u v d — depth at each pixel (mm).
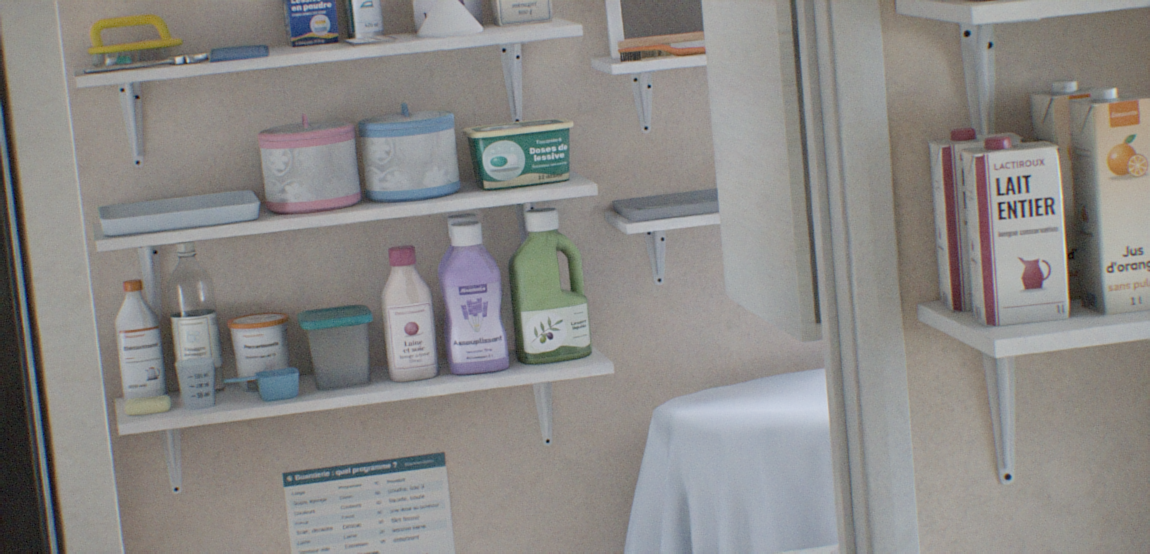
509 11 4732
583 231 4917
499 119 4860
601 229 4923
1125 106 2753
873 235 2917
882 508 2965
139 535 4846
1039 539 3017
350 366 4873
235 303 4819
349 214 4591
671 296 4965
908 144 2925
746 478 4573
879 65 2892
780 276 3101
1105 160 2757
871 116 2898
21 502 2791
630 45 4746
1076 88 2867
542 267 4725
